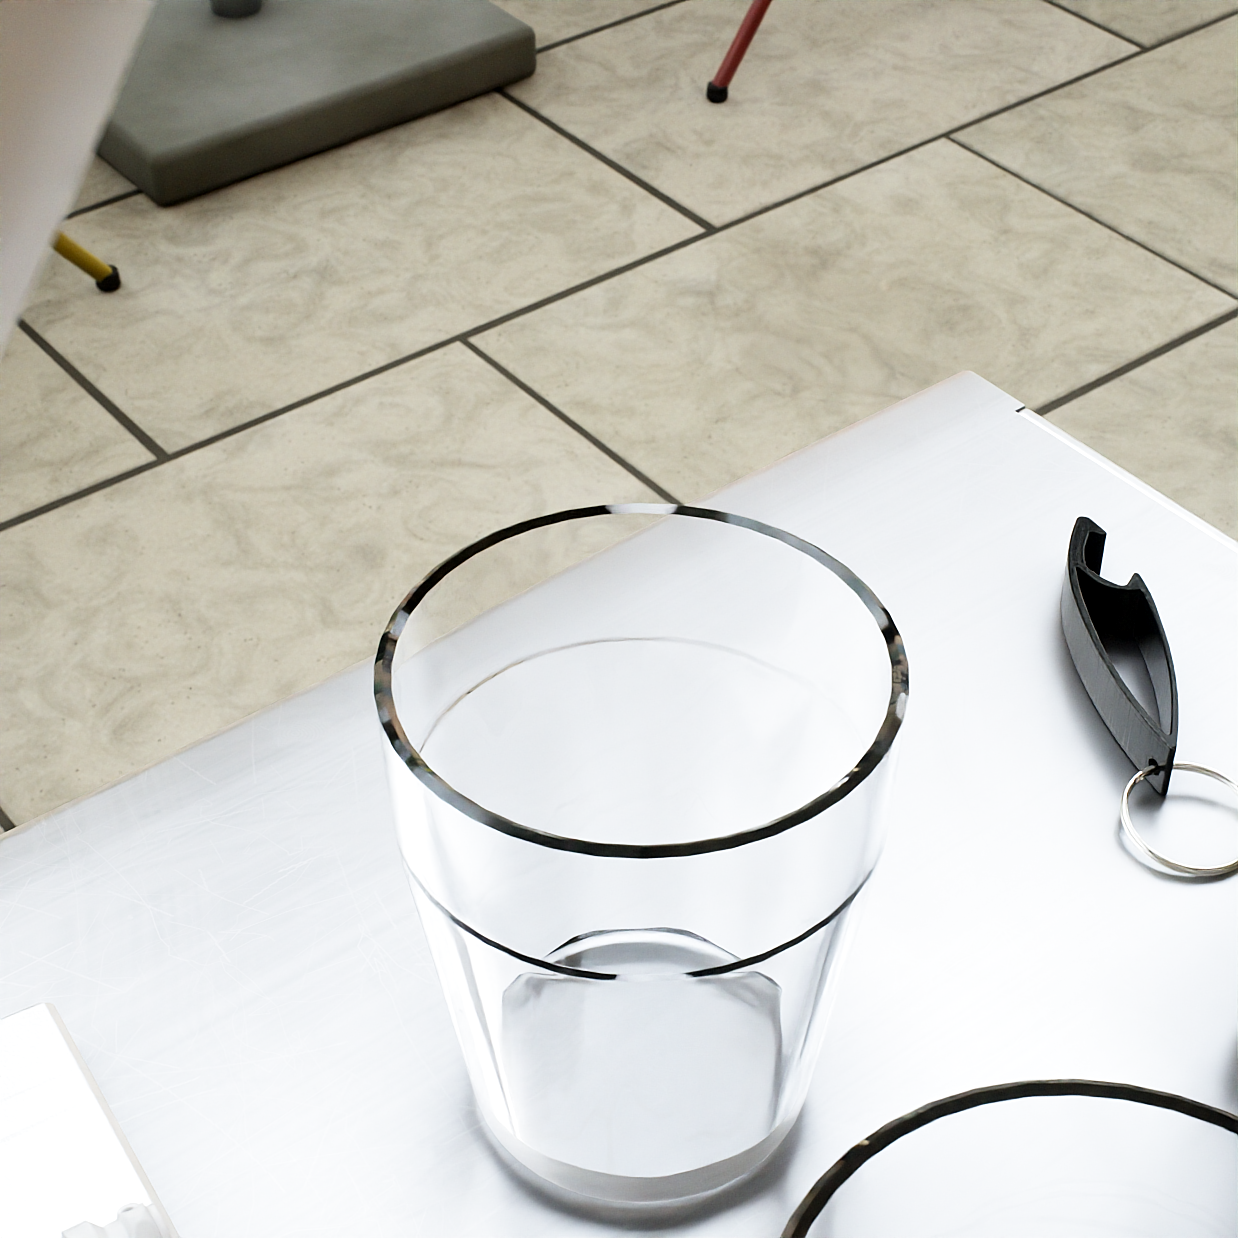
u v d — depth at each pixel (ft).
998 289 7.355
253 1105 1.304
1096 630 1.607
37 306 7.275
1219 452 6.718
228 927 1.403
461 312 7.262
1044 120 8.167
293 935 1.398
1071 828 1.466
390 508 6.507
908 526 1.695
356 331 7.180
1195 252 7.519
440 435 6.765
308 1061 1.327
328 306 7.283
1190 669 1.579
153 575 6.285
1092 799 1.486
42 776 5.707
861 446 1.768
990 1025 1.347
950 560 1.666
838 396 6.921
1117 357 7.072
